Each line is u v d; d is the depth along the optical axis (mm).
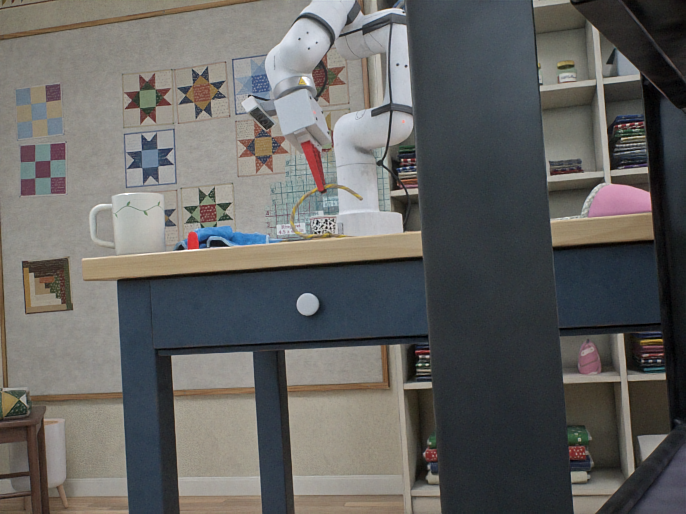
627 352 3097
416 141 330
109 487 3590
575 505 2817
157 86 3581
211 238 1297
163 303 1250
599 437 3110
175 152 3551
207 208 3508
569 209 3163
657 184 807
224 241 1286
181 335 1242
